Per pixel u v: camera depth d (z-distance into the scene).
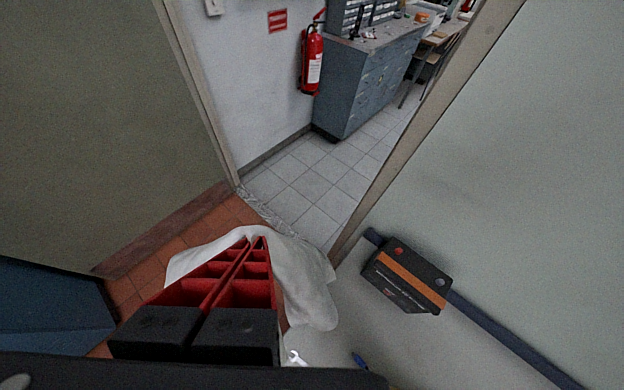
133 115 0.781
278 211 1.563
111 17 0.579
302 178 1.766
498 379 0.428
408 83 2.923
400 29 1.535
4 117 0.530
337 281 0.537
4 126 0.540
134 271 1.254
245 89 1.227
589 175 0.210
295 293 0.188
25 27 0.472
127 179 0.912
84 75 0.609
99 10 0.552
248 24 0.996
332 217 1.557
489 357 0.452
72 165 0.721
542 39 0.178
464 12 3.588
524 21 0.179
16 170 0.611
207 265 0.091
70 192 0.765
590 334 0.314
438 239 0.431
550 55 0.181
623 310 0.259
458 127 0.275
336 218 1.554
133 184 0.949
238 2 0.899
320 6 1.257
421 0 1.963
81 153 0.721
